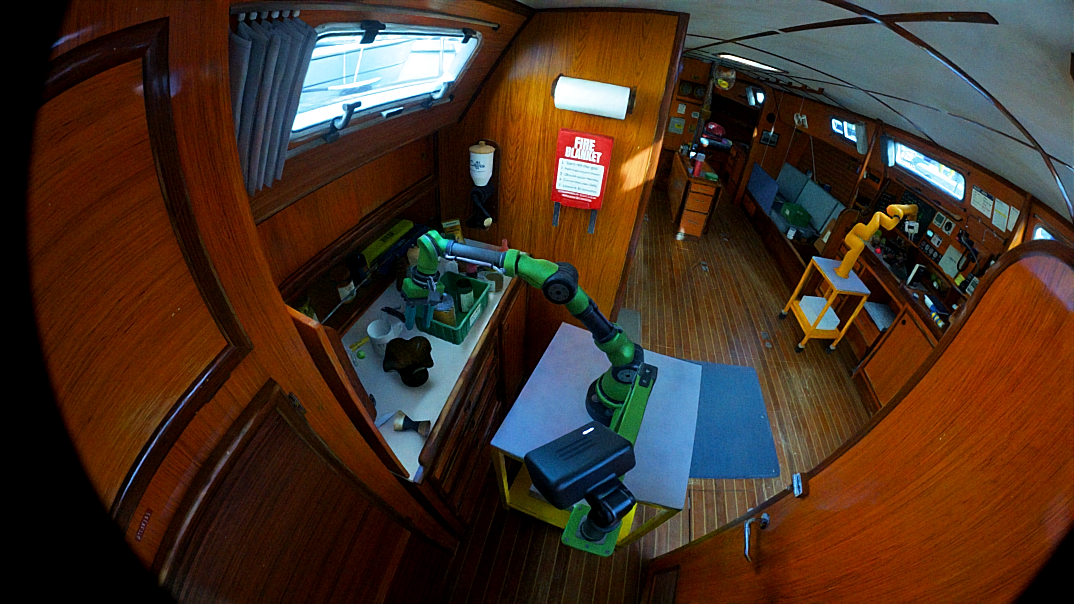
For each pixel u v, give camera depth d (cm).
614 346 76.9
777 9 63.8
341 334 80.7
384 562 38.2
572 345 113.7
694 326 245.3
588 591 83.1
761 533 47.7
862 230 200.7
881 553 18.7
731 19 91.4
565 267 73.1
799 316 238.0
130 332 6.7
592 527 24.8
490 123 119.6
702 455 149.9
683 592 59.0
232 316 17.9
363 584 28.8
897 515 20.9
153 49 6.6
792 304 251.8
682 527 113.1
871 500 27.2
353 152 65.9
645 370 53.7
